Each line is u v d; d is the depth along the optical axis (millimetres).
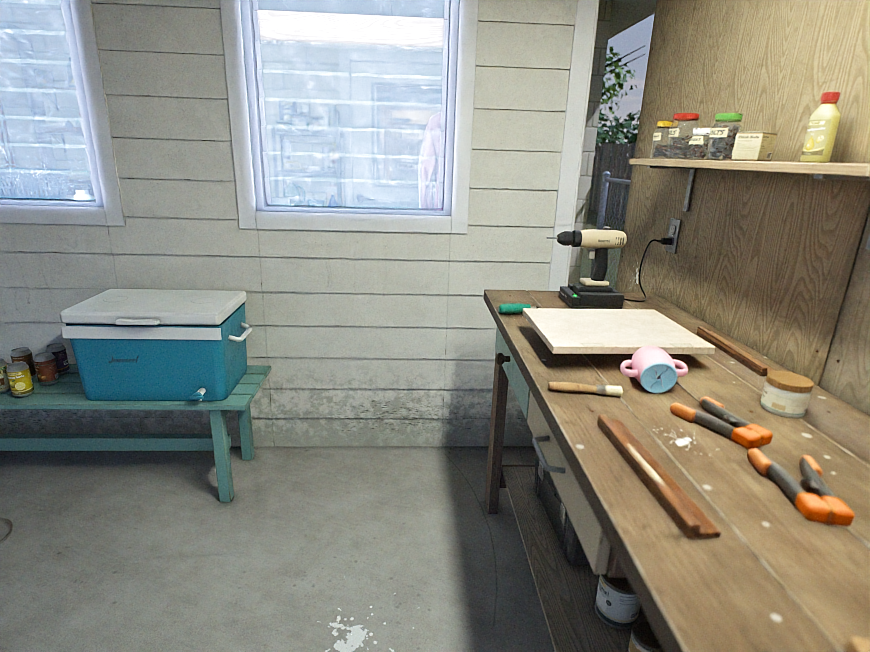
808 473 785
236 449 2416
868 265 1033
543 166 2115
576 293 1715
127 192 2066
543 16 1942
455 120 2036
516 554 1833
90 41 1887
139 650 1442
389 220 2143
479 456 2422
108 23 1881
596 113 4342
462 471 2304
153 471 2234
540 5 1931
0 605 1567
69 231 2101
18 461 2274
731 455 865
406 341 2323
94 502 2030
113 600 1597
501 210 2161
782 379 1004
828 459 861
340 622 1547
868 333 1031
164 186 2067
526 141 2079
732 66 1476
